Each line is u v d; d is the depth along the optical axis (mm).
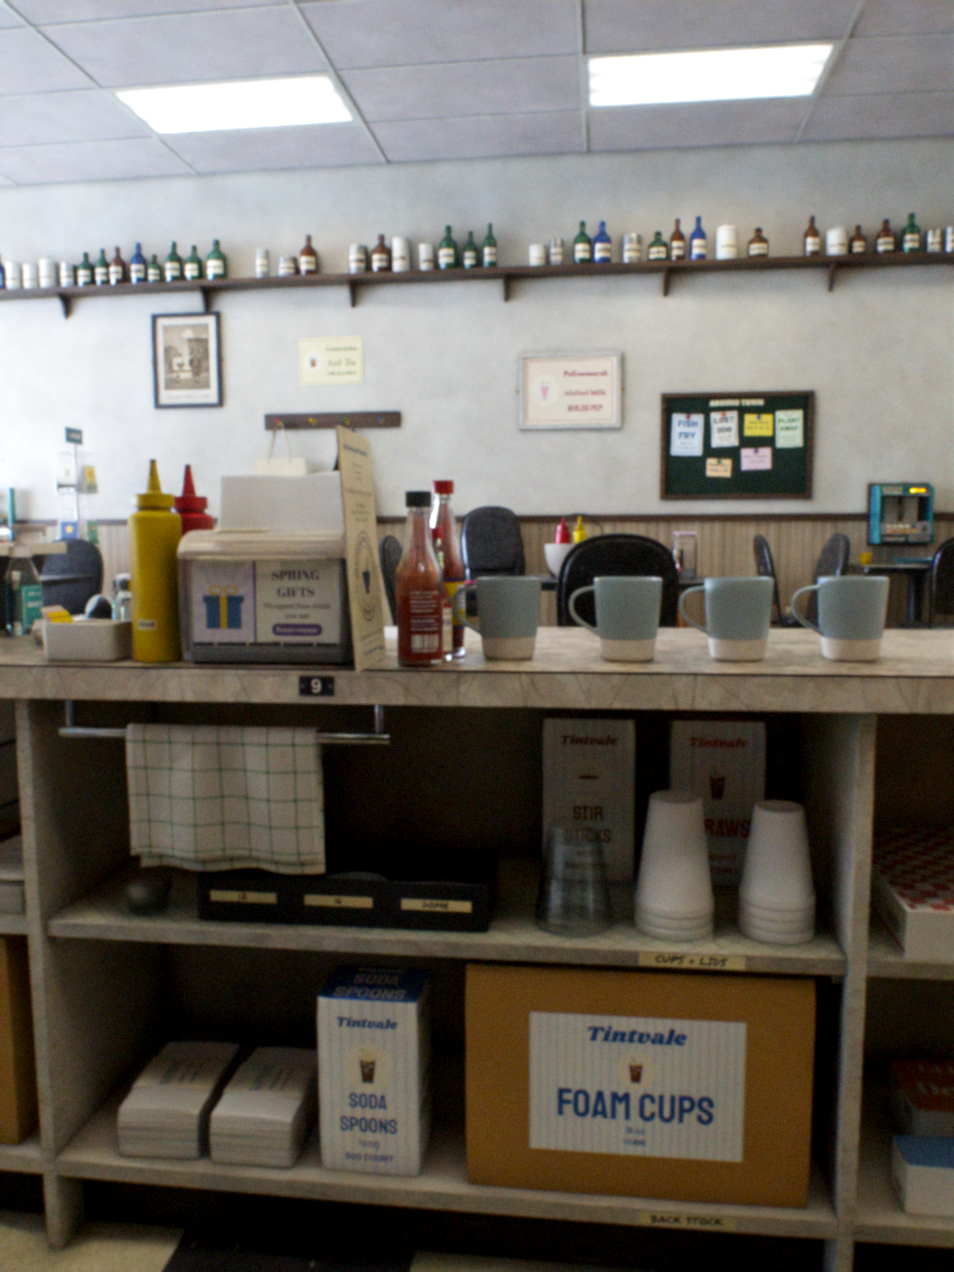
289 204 5973
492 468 5979
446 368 5953
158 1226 1255
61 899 1212
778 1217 1087
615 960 1091
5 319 6278
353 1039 1154
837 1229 1079
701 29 4320
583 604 2915
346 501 1026
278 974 1491
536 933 1134
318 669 1067
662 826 1116
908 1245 1132
